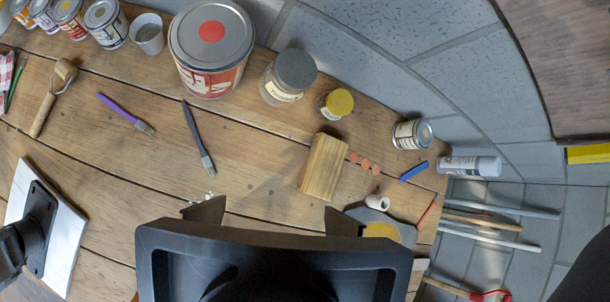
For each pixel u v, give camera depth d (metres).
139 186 0.294
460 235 0.866
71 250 0.220
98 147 0.266
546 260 0.437
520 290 0.487
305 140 0.402
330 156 0.386
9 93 0.167
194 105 0.333
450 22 0.198
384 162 0.471
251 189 0.364
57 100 0.229
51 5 0.162
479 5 0.154
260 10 0.285
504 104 0.289
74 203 0.242
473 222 0.765
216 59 0.227
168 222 0.070
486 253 0.706
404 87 0.384
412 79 0.349
